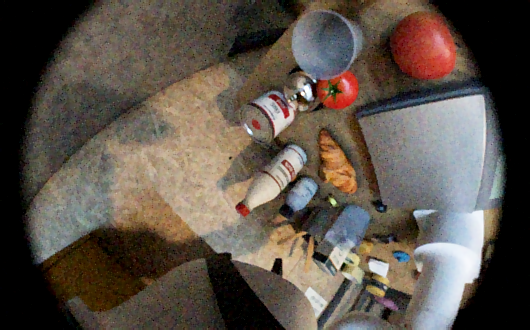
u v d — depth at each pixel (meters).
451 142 0.107
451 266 0.122
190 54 0.285
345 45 0.159
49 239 0.178
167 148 0.343
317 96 0.218
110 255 0.254
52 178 0.197
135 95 0.272
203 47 0.291
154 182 0.325
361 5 0.110
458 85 0.083
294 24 0.179
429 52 0.070
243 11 0.244
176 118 0.354
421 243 0.184
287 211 0.373
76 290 0.117
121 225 0.281
